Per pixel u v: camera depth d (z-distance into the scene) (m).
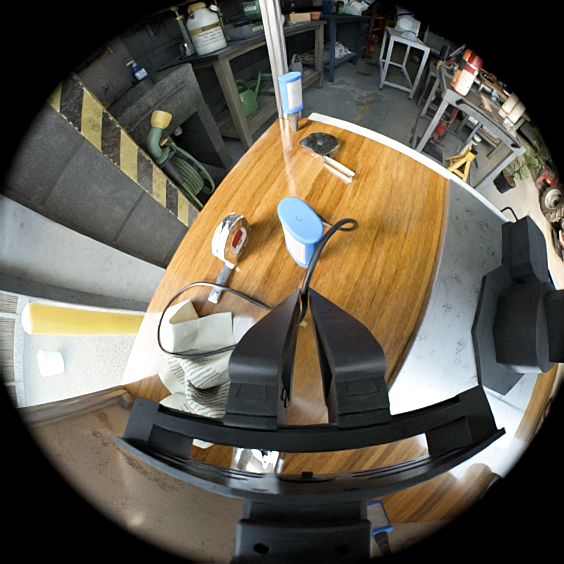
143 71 0.521
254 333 0.082
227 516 0.111
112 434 0.137
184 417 0.058
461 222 0.201
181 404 0.178
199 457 0.188
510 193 1.021
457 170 0.747
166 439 0.055
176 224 0.507
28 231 0.136
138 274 0.469
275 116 1.418
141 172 0.312
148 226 0.415
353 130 0.271
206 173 0.634
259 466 0.107
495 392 0.141
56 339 1.258
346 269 0.221
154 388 0.215
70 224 0.210
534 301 0.098
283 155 0.266
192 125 0.908
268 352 0.069
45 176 0.125
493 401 0.140
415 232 0.221
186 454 0.063
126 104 0.591
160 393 0.213
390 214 0.229
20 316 1.337
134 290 0.476
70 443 0.076
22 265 0.138
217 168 1.335
